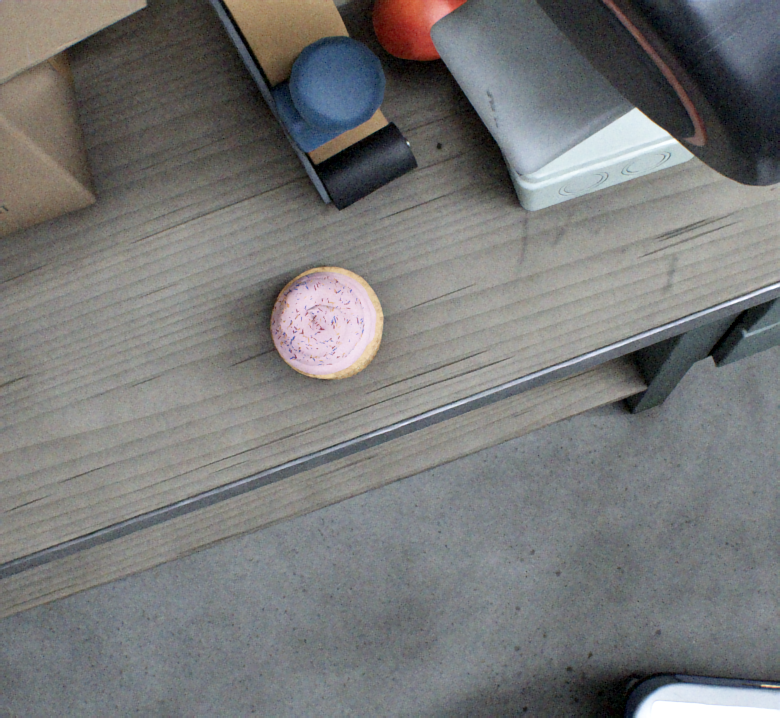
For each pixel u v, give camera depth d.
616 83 0.209
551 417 1.297
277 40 0.589
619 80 0.203
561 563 1.484
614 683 1.451
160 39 0.724
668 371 1.203
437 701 1.469
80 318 0.696
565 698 1.454
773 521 1.466
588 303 0.668
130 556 1.315
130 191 0.708
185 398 0.681
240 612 1.513
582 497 1.497
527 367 0.665
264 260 0.691
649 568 1.472
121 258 0.701
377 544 1.512
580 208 0.678
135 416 0.682
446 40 0.307
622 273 0.669
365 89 0.476
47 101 0.657
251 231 0.695
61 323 0.697
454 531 1.505
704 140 0.195
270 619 1.508
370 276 0.683
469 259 0.679
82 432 0.684
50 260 0.705
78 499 0.677
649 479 1.492
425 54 0.665
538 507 1.500
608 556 1.480
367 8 0.714
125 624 1.525
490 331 0.670
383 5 0.660
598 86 0.306
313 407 0.673
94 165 0.713
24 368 0.695
